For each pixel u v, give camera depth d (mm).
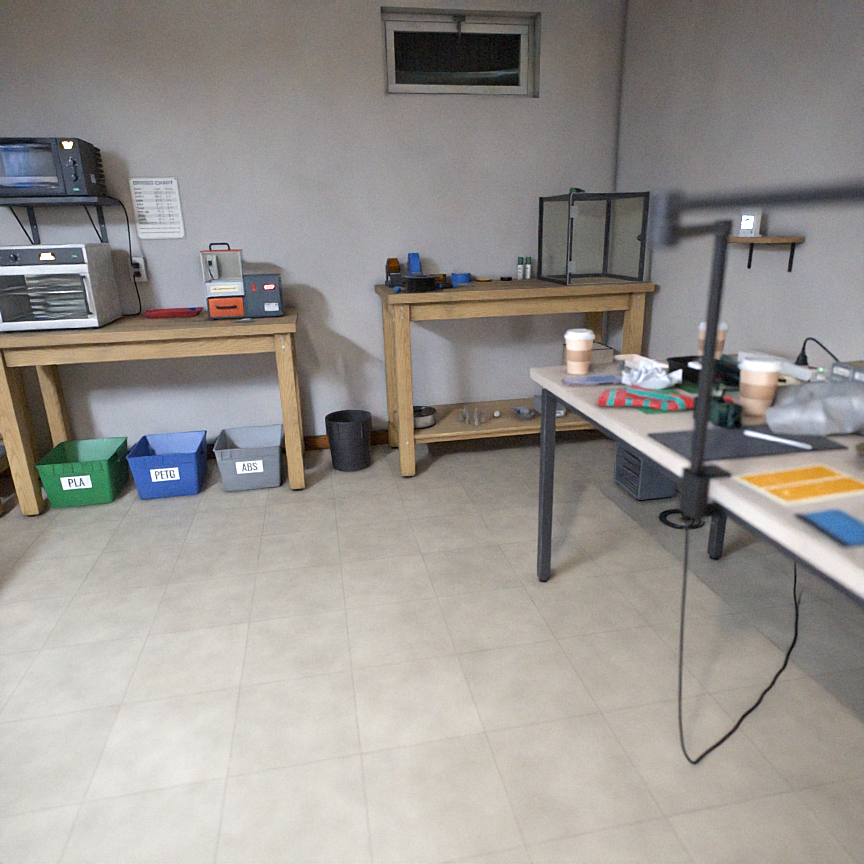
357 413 3351
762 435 1291
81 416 3276
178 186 3045
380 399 3560
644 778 1411
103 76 2855
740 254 2503
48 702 1688
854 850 1241
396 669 1778
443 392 3621
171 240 3110
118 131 2930
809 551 898
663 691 1670
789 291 2264
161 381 3301
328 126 3093
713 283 1020
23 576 2318
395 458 3405
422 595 2132
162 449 3211
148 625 2008
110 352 2682
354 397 3528
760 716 1579
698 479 1105
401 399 3001
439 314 2938
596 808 1342
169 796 1397
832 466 1155
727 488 1072
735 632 1901
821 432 1306
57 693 1721
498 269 3468
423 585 2191
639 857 1237
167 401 3337
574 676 1733
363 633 1940
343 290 3341
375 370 3505
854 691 1655
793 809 1330
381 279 3362
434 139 3205
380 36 3020
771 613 1988
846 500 1015
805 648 1823
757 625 1931
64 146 2613
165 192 3038
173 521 2728
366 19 2988
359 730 1566
